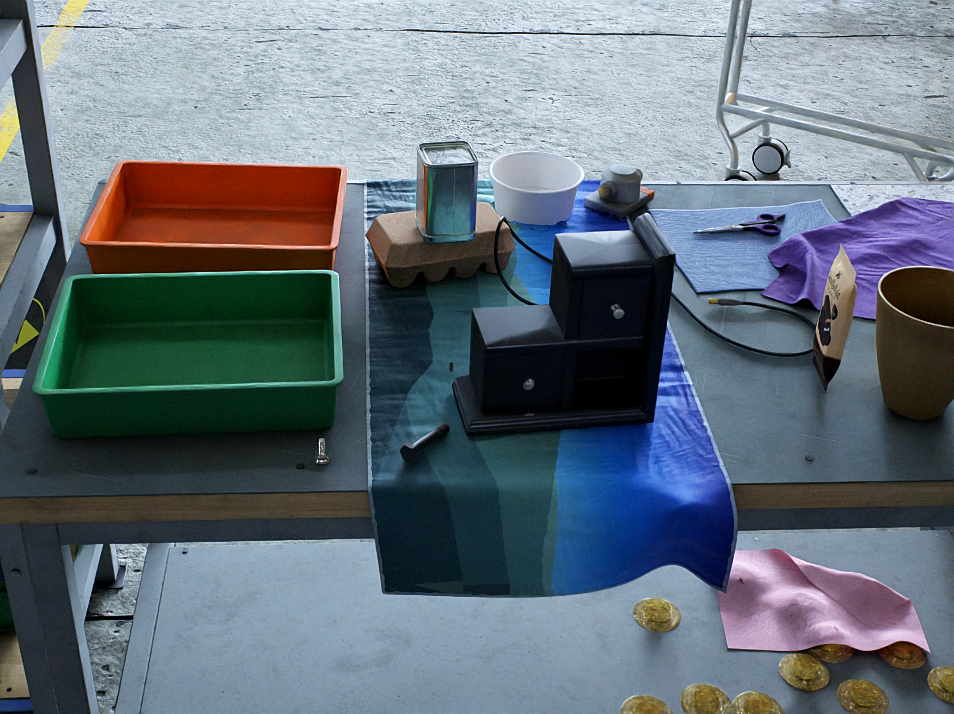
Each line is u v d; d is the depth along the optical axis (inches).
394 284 71.67
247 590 88.20
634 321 59.43
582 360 62.79
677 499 56.86
